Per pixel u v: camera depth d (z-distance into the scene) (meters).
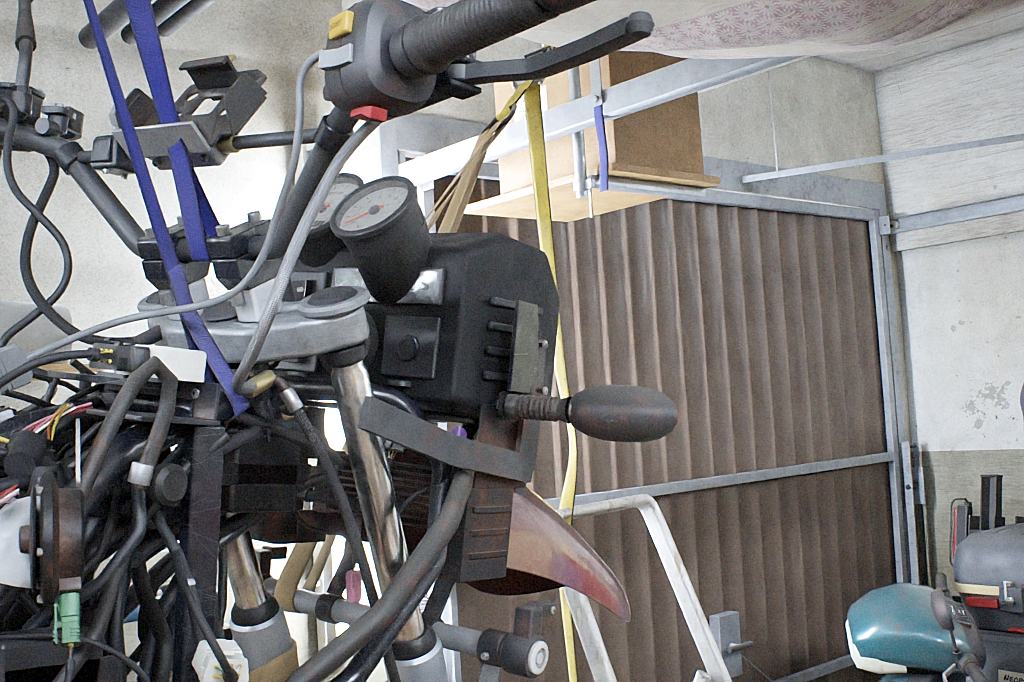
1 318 2.075
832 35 1.517
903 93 4.396
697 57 1.911
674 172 2.615
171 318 1.055
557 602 3.164
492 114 3.181
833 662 3.898
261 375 0.989
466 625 2.957
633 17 0.711
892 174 4.435
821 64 4.261
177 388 0.936
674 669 3.433
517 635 1.134
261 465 1.020
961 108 4.202
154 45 0.917
